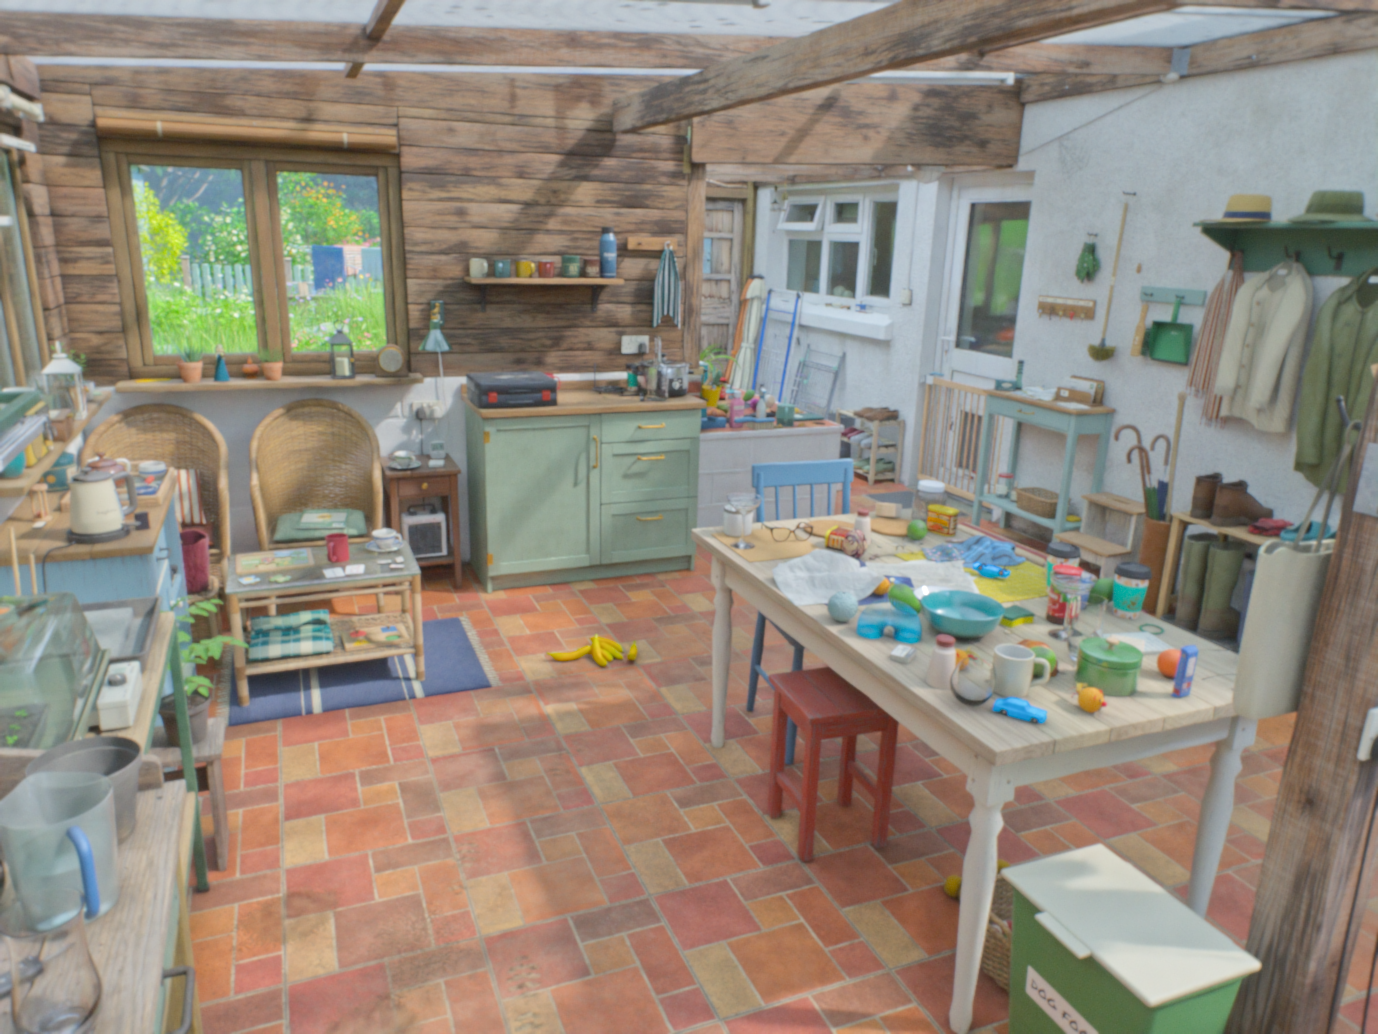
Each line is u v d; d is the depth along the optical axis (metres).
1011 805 3.037
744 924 2.483
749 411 6.099
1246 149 4.333
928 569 2.840
